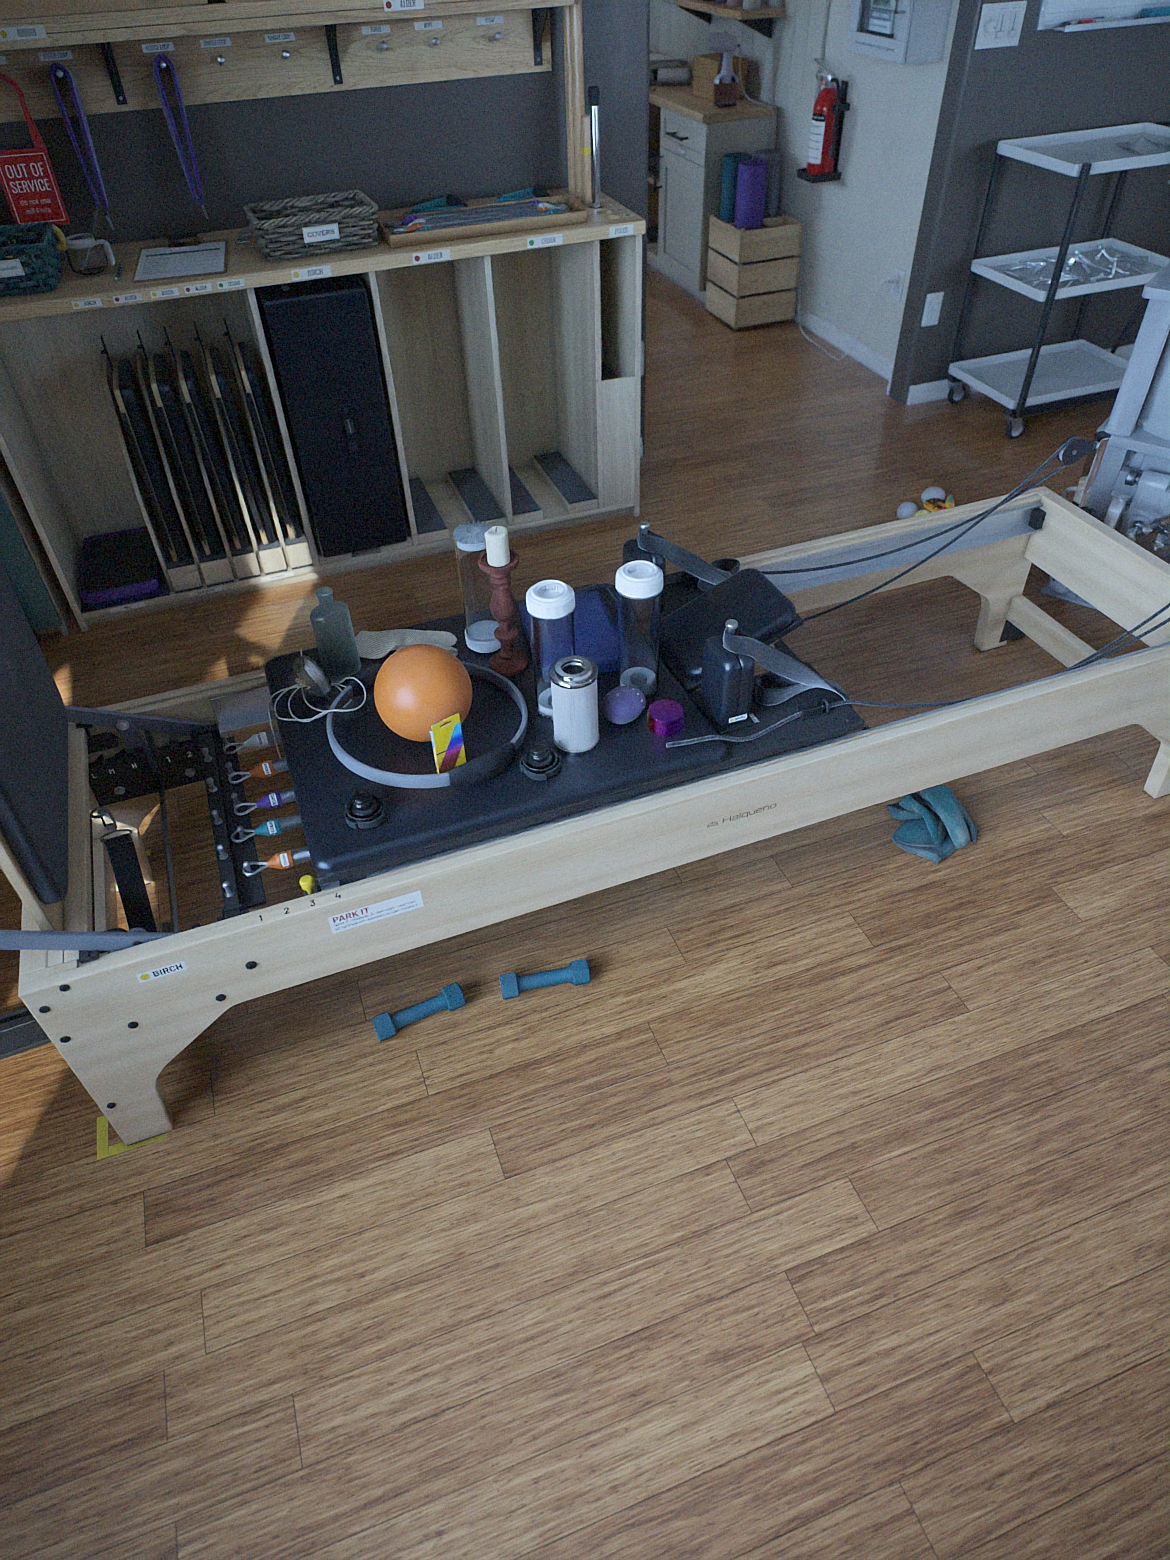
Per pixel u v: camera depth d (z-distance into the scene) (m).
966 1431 1.404
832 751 1.772
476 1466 1.392
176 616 2.996
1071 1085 1.786
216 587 3.005
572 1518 1.345
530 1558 1.315
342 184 2.813
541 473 3.454
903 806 2.262
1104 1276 1.549
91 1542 1.342
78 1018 1.513
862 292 4.165
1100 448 2.293
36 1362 1.506
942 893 2.120
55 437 2.952
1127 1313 1.509
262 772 1.853
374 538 3.047
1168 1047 1.836
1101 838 2.221
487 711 1.799
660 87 4.794
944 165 3.401
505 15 2.678
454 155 2.862
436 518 3.200
